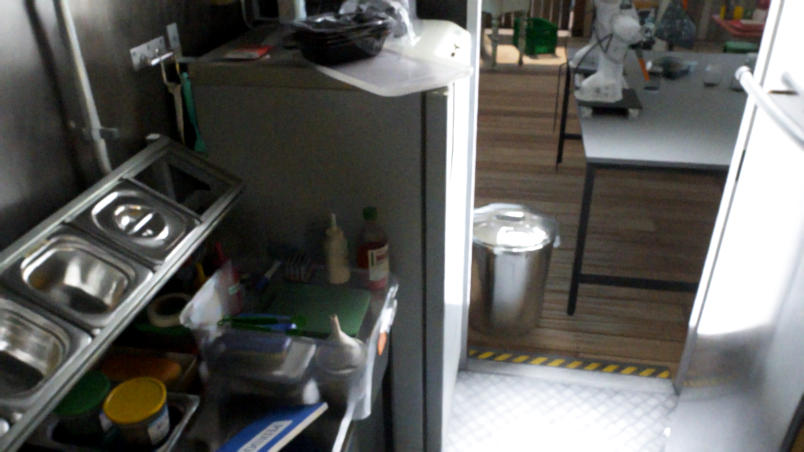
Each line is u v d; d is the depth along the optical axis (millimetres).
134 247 1071
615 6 2695
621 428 2265
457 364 2310
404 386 1825
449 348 1898
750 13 5040
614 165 2471
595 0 3268
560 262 3246
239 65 1426
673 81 3318
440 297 1642
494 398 2413
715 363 1394
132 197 1166
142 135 1365
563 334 2739
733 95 3099
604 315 2856
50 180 1098
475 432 2267
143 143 1372
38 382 913
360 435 1968
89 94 1116
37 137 1059
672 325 2774
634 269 3173
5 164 994
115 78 1256
